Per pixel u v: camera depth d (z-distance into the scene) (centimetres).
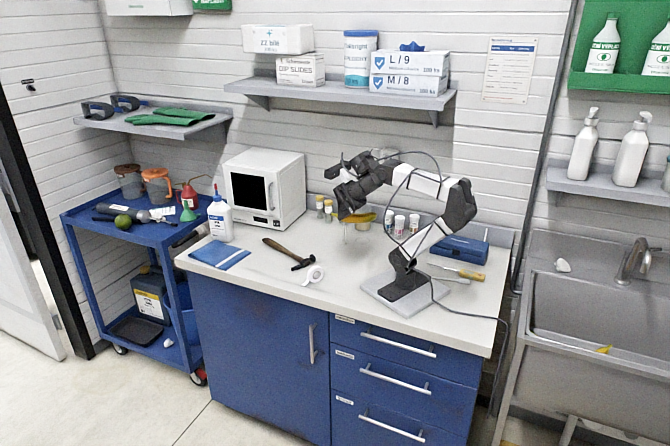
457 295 142.2
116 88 225.3
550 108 139.7
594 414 129.6
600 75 126.0
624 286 148.5
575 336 161.1
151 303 238.7
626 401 123.3
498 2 137.6
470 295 142.1
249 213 185.0
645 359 151.7
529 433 196.8
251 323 166.6
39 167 197.0
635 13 123.8
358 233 180.5
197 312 178.9
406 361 140.5
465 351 125.0
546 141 144.6
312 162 193.2
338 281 150.2
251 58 184.3
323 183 195.5
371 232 181.1
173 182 237.5
